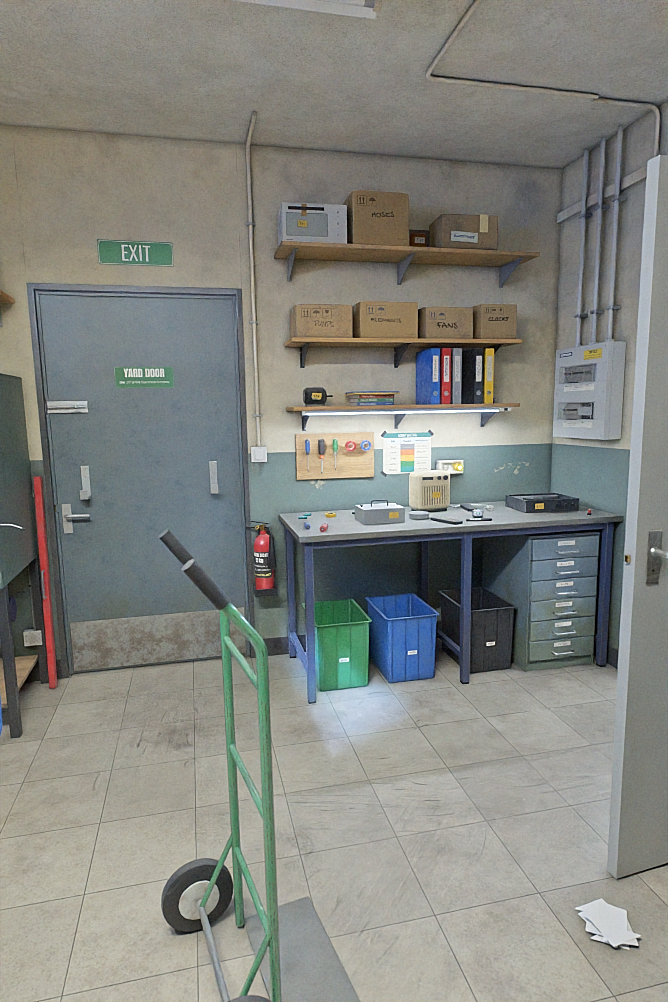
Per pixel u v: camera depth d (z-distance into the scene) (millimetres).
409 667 3207
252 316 3273
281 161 3206
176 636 3482
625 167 3068
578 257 3465
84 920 1738
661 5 2126
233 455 3407
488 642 3290
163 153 3074
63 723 2849
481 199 3480
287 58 2398
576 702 2961
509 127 3022
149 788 2343
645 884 1832
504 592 3484
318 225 3054
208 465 3384
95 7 2081
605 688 3102
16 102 2700
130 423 3259
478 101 2761
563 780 2346
